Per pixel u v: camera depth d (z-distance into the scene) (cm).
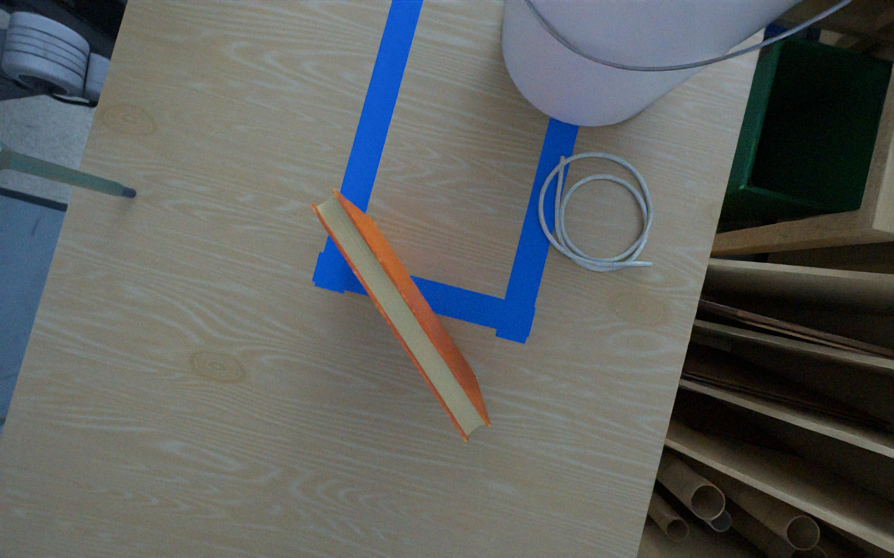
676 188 43.5
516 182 43.5
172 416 42.8
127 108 43.8
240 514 42.5
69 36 45.2
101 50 76.4
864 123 87.4
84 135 123.2
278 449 42.7
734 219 113.1
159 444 42.7
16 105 123.5
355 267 28.6
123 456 42.7
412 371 42.9
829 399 78.7
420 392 42.8
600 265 42.5
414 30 44.0
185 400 42.8
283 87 43.8
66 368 42.9
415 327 28.8
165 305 43.1
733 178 90.1
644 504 42.5
